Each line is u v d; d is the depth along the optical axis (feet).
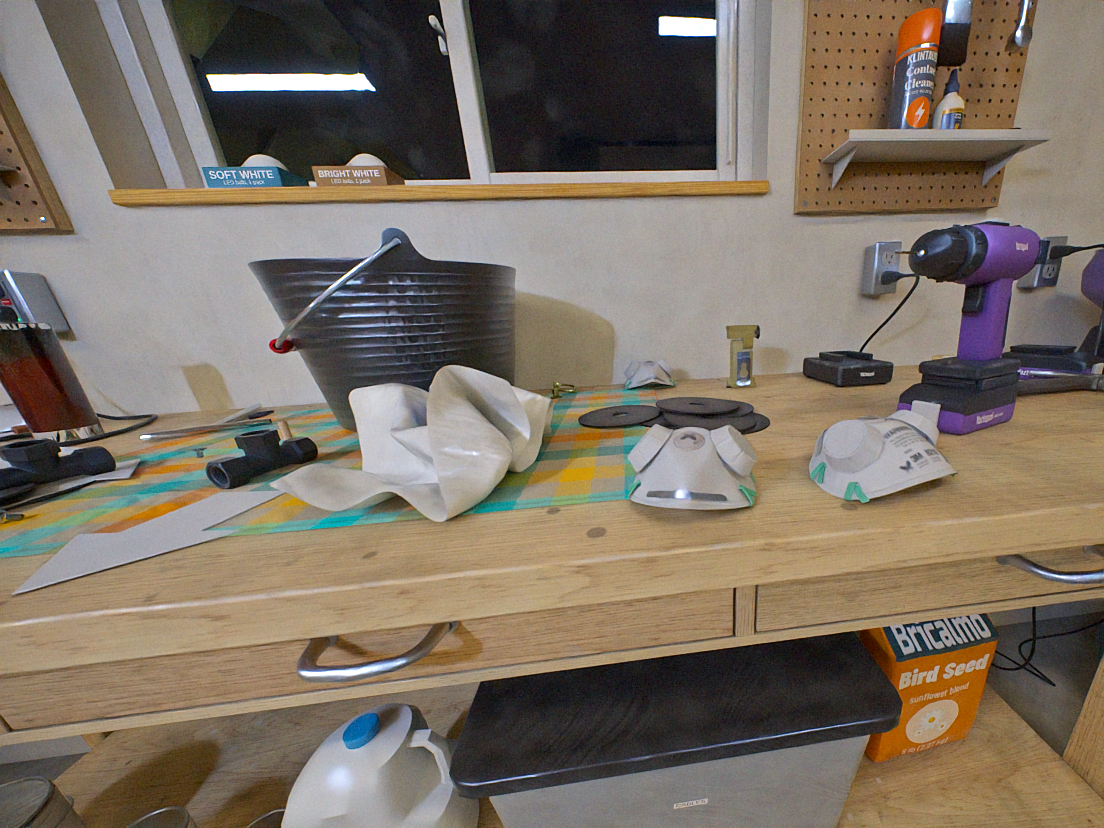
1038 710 3.250
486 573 0.758
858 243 2.751
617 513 0.953
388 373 1.599
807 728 1.542
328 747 1.701
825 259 2.758
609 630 1.117
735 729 1.551
